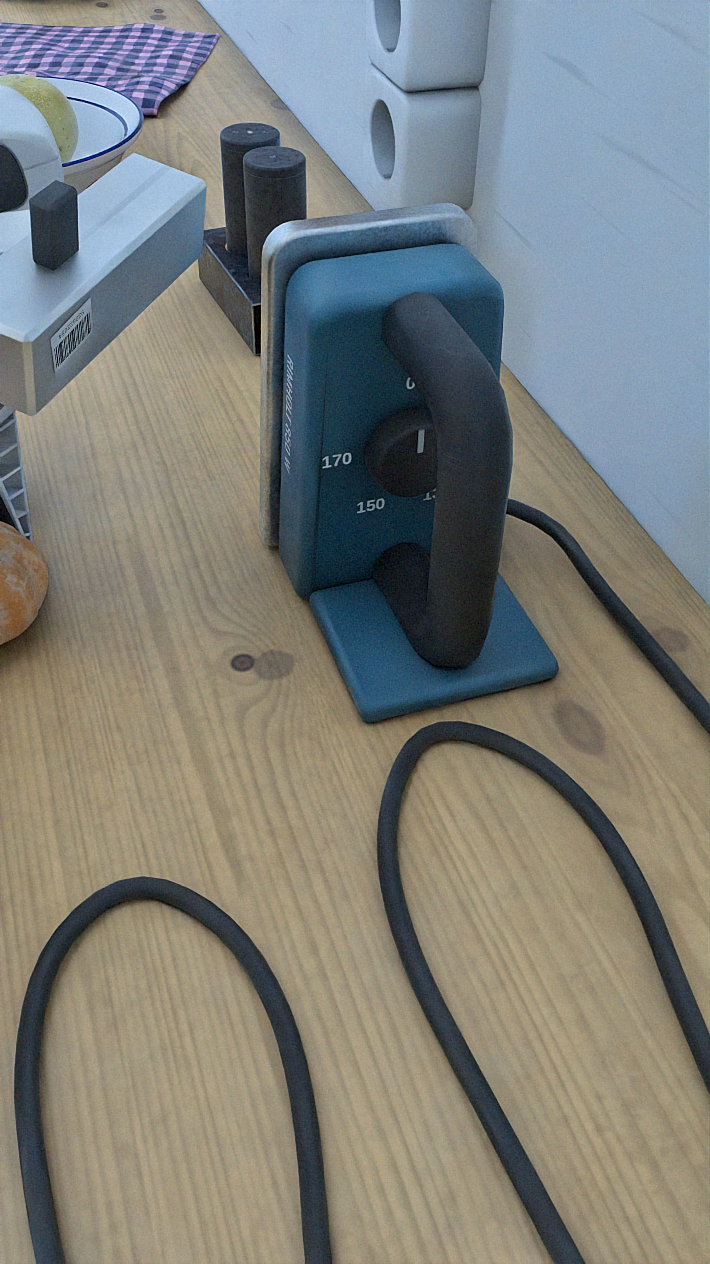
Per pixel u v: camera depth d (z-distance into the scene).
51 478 0.514
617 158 0.458
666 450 0.469
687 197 0.419
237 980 0.331
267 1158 0.294
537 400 0.576
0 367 0.267
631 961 0.338
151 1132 0.298
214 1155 0.294
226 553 0.477
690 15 0.395
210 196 0.754
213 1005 0.325
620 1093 0.308
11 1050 0.314
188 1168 0.292
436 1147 0.297
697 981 0.334
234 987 0.329
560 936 0.344
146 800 0.379
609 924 0.348
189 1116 0.301
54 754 0.393
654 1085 0.310
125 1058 0.313
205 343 0.608
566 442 0.544
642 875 0.354
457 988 0.331
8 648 0.432
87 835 0.368
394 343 0.370
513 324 0.584
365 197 0.763
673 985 0.326
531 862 0.364
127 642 0.436
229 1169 0.292
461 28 0.537
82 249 0.283
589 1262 0.277
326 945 0.340
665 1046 0.319
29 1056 0.306
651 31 0.419
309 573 0.443
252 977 0.326
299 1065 0.306
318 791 0.384
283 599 0.456
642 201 0.448
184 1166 0.292
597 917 0.349
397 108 0.563
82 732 0.401
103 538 0.483
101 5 1.088
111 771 0.388
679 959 0.339
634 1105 0.306
